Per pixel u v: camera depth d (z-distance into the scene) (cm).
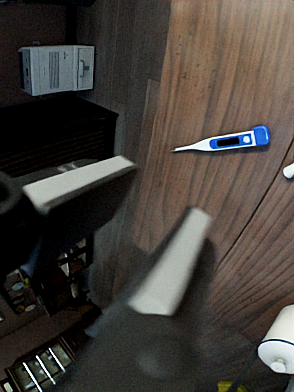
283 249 20.4
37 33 130.7
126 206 173.3
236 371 124.5
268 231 21.7
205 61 21.3
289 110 16.2
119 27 114.4
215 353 140.0
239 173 22.9
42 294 249.4
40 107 147.4
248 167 21.8
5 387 215.4
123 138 148.6
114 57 127.6
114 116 142.1
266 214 21.4
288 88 15.6
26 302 293.9
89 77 144.5
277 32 14.2
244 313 27.2
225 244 27.3
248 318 26.7
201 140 25.6
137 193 156.8
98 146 145.3
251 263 24.6
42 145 116.0
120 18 110.9
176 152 29.4
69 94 174.0
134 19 104.1
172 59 24.5
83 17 134.1
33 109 143.3
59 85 134.5
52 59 121.4
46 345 304.5
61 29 139.5
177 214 33.1
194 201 29.6
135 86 123.5
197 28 20.2
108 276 253.0
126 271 211.8
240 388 119.7
